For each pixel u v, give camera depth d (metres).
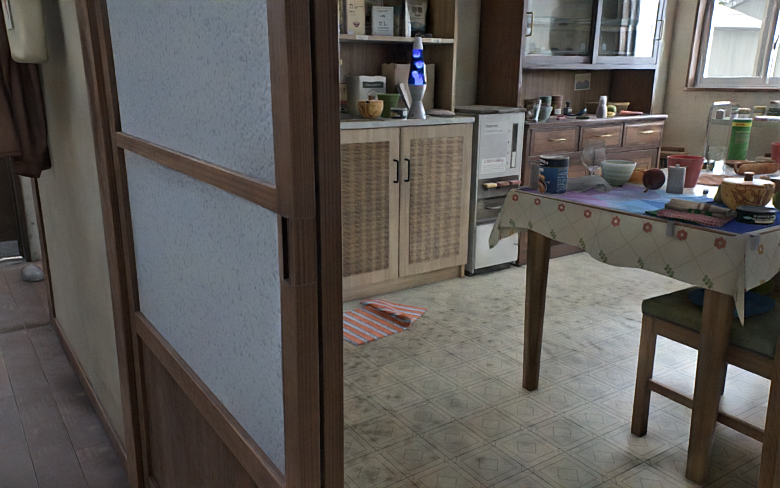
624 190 2.076
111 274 1.579
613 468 1.824
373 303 2.994
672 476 1.796
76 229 1.991
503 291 3.256
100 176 1.518
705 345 1.681
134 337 1.548
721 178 2.278
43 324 2.820
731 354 1.702
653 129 4.065
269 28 0.720
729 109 4.398
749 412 2.139
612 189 2.071
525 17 3.398
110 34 1.367
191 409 1.257
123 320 1.553
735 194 1.716
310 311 0.782
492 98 3.648
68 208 2.058
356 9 2.967
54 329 2.743
